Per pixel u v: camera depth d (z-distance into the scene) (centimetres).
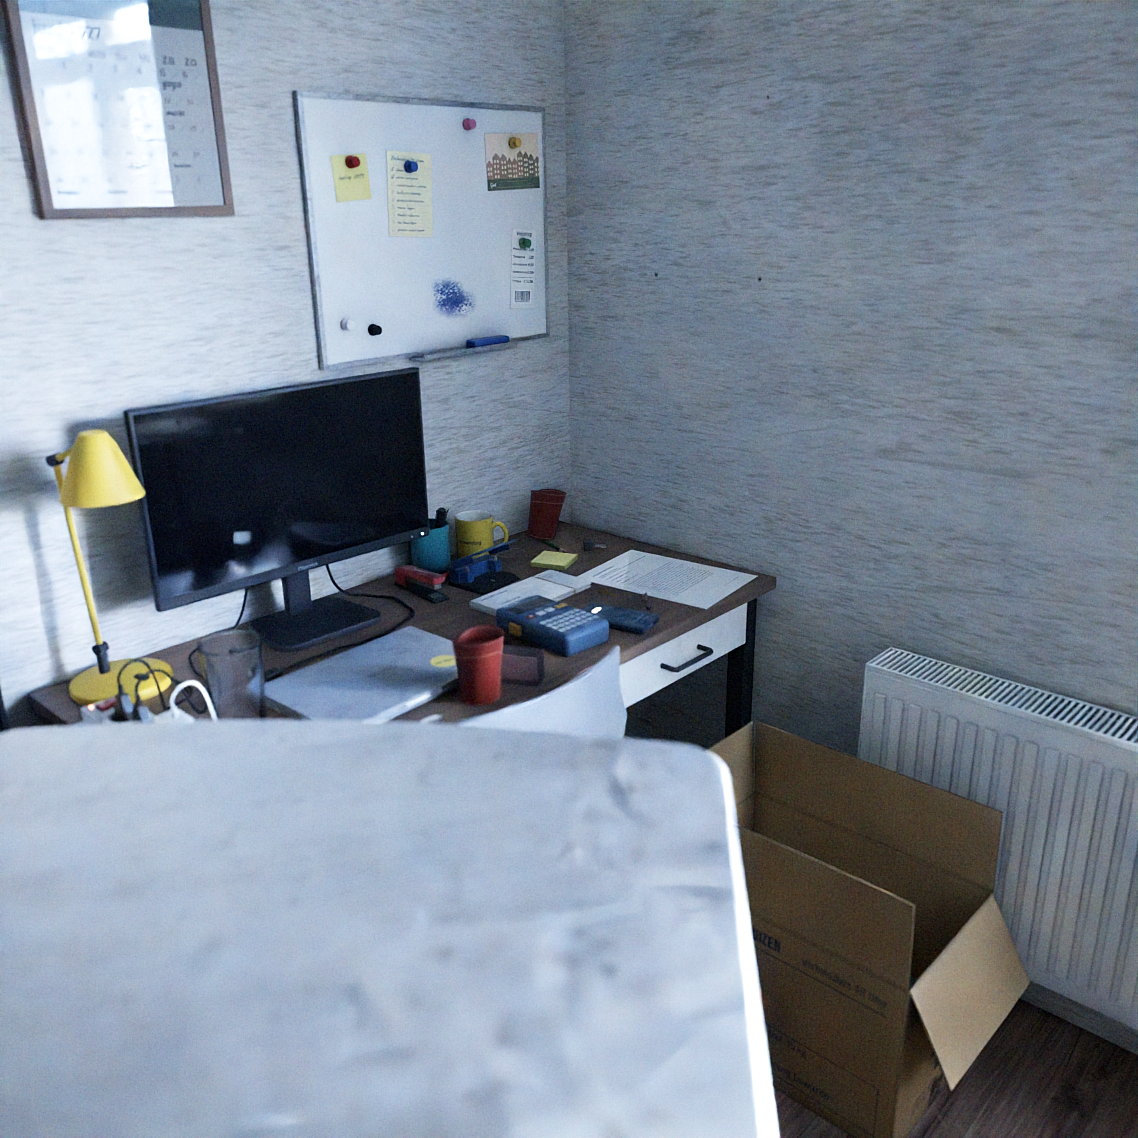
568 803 88.8
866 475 194.4
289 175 177.4
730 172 197.4
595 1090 60.5
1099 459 166.0
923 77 169.3
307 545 181.8
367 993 68.1
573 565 215.0
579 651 172.9
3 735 102.0
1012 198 164.8
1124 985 171.4
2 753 98.6
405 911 75.8
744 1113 58.8
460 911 75.7
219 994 68.3
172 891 78.5
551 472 241.8
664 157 206.5
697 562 215.5
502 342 215.7
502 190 211.0
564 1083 61.0
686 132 201.7
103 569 168.6
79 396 159.9
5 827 87.0
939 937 187.4
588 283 228.0
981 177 167.2
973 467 180.2
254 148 171.8
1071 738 167.0
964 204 170.0
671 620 186.5
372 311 194.4
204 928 74.5
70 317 156.5
